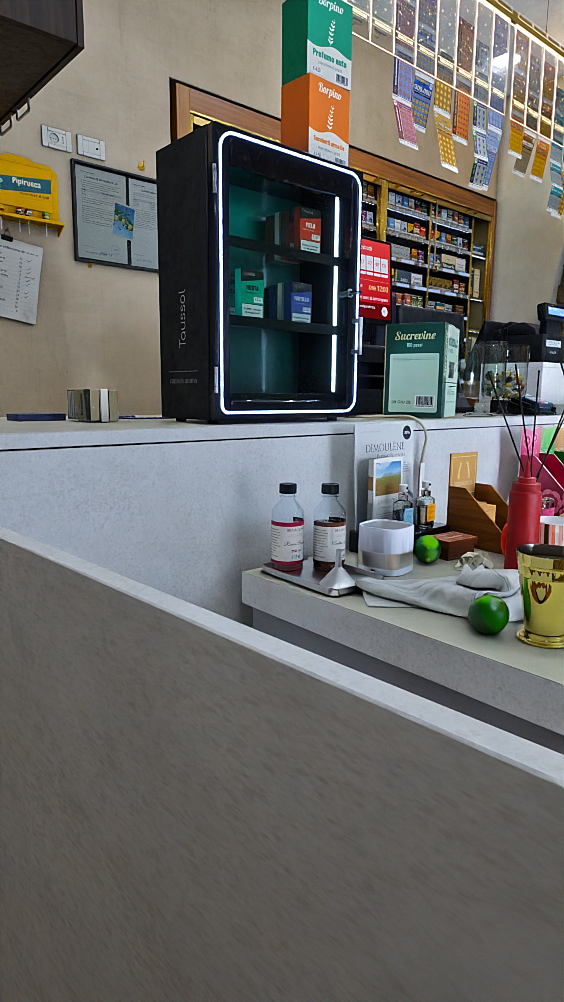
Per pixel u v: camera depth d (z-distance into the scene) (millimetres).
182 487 1101
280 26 3131
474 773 251
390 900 291
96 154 2622
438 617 930
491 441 1721
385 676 947
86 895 544
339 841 311
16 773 639
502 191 4460
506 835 243
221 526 1167
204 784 392
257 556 1233
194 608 404
